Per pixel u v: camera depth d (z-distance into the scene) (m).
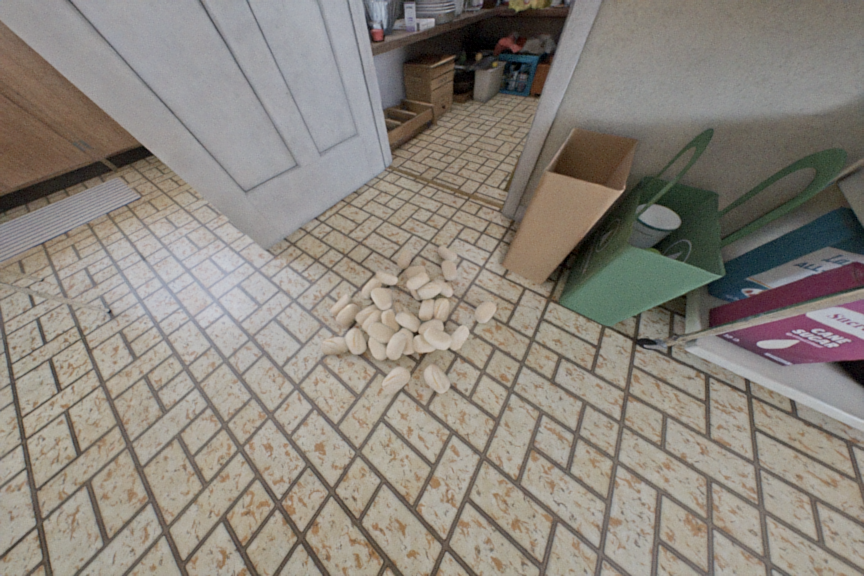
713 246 0.497
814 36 0.387
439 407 0.616
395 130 1.360
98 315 0.848
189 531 0.499
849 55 0.382
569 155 0.705
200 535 0.494
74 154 1.352
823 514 0.468
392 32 1.233
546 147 0.754
